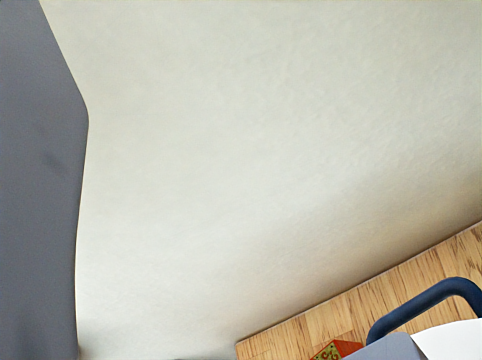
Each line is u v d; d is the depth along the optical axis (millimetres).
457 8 218
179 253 351
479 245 388
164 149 262
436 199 357
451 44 236
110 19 194
